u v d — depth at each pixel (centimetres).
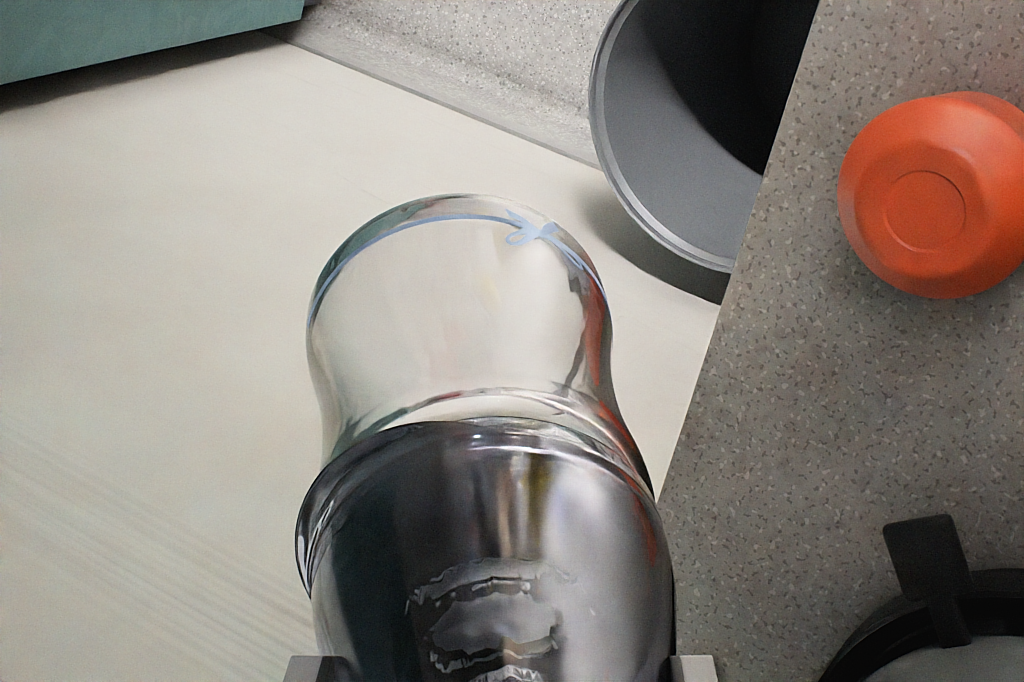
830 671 63.2
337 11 176.2
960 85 57.7
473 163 150.6
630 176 133.9
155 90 148.5
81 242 117.3
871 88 59.2
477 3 168.1
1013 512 60.6
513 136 160.0
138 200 126.1
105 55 142.2
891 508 62.8
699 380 65.3
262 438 99.2
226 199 130.2
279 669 80.2
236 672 79.3
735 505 66.0
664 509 67.5
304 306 116.4
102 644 78.8
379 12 173.8
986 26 56.7
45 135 133.3
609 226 144.3
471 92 168.0
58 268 112.9
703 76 147.1
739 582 66.7
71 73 147.4
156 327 108.6
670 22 137.7
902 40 58.2
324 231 129.0
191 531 88.9
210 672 78.8
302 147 144.2
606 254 138.3
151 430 97.1
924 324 60.4
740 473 65.5
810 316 62.5
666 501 67.4
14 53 132.0
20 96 139.6
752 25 153.9
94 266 114.4
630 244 141.6
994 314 59.1
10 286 108.9
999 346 59.3
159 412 99.1
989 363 59.6
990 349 59.5
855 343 61.9
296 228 128.3
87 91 144.3
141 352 105.1
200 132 141.8
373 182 140.7
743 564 66.4
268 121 148.0
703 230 134.5
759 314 63.4
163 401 100.4
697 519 66.9
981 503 61.1
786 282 62.6
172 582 84.4
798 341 62.9
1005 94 57.0
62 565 83.5
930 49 57.8
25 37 132.4
